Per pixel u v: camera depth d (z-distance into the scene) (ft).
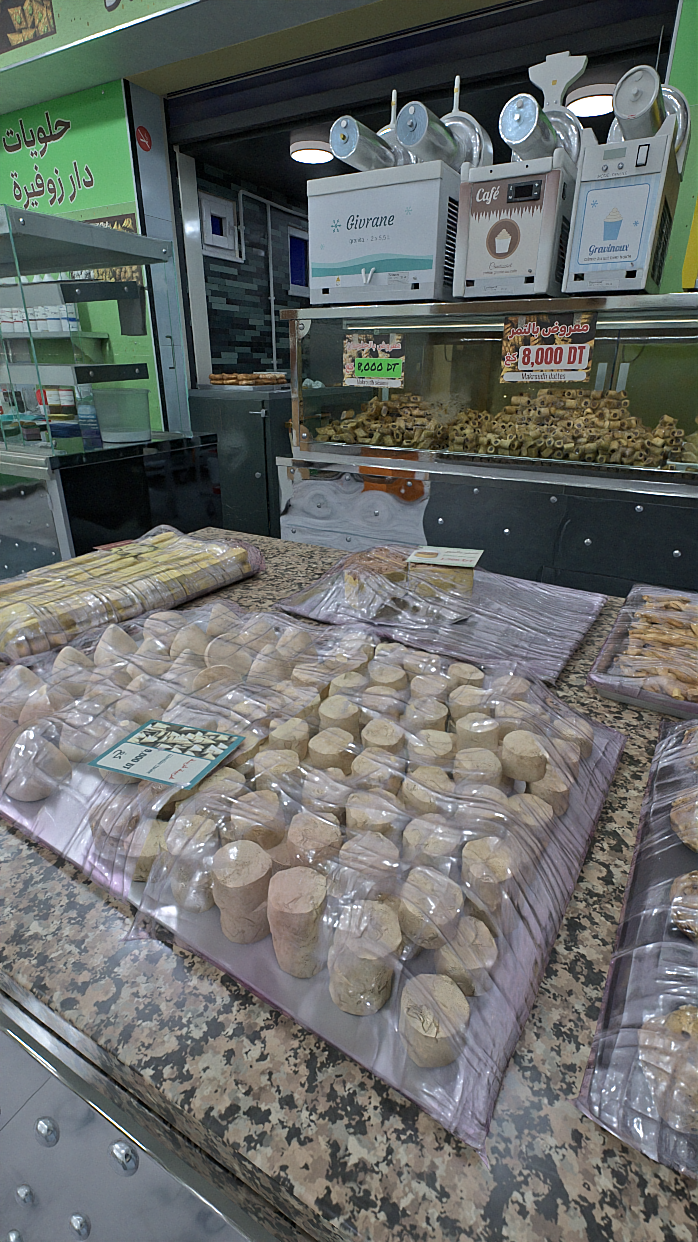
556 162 4.637
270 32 8.287
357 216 5.537
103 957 1.250
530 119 4.729
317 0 7.544
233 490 12.470
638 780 1.787
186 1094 1.018
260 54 8.872
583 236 4.737
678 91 4.968
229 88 9.834
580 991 1.188
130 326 7.698
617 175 4.486
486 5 7.619
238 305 13.011
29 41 8.993
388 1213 0.877
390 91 8.610
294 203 13.938
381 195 5.370
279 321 14.335
